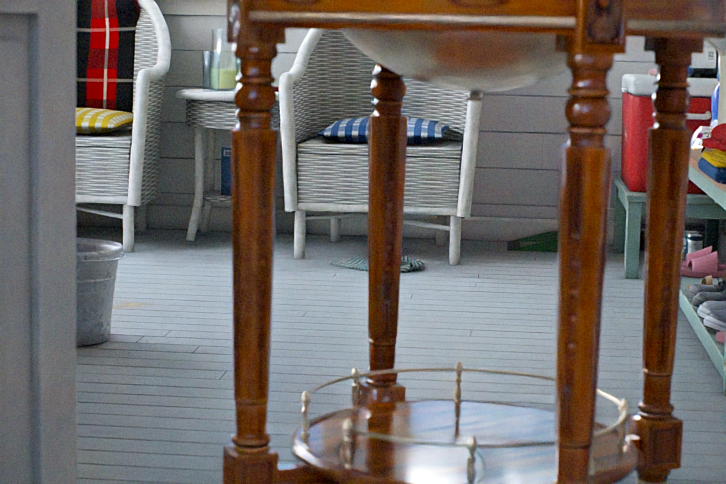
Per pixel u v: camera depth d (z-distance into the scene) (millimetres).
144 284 4758
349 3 1676
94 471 2746
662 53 2030
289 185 5304
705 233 5673
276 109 5631
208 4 5947
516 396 3395
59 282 1793
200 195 5637
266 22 1768
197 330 4054
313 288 4759
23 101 1695
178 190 6072
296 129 5376
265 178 1843
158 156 5709
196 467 2788
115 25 5850
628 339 4068
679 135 2037
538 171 5919
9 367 1677
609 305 4577
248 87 1825
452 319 4295
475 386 3484
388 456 1926
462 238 5969
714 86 5040
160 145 6055
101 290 3820
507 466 1892
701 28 1747
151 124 5511
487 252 5634
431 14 1640
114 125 5415
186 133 6038
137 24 5855
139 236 5842
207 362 3667
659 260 2063
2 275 1647
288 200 5312
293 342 3930
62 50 1767
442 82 1885
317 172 5307
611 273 5203
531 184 5929
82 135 5481
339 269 5149
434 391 3425
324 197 5316
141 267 5094
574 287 1692
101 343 3857
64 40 1772
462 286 4860
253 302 1858
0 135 1625
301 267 5173
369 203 2243
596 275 1688
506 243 5887
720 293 4078
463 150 5242
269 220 1852
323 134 5339
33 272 1738
